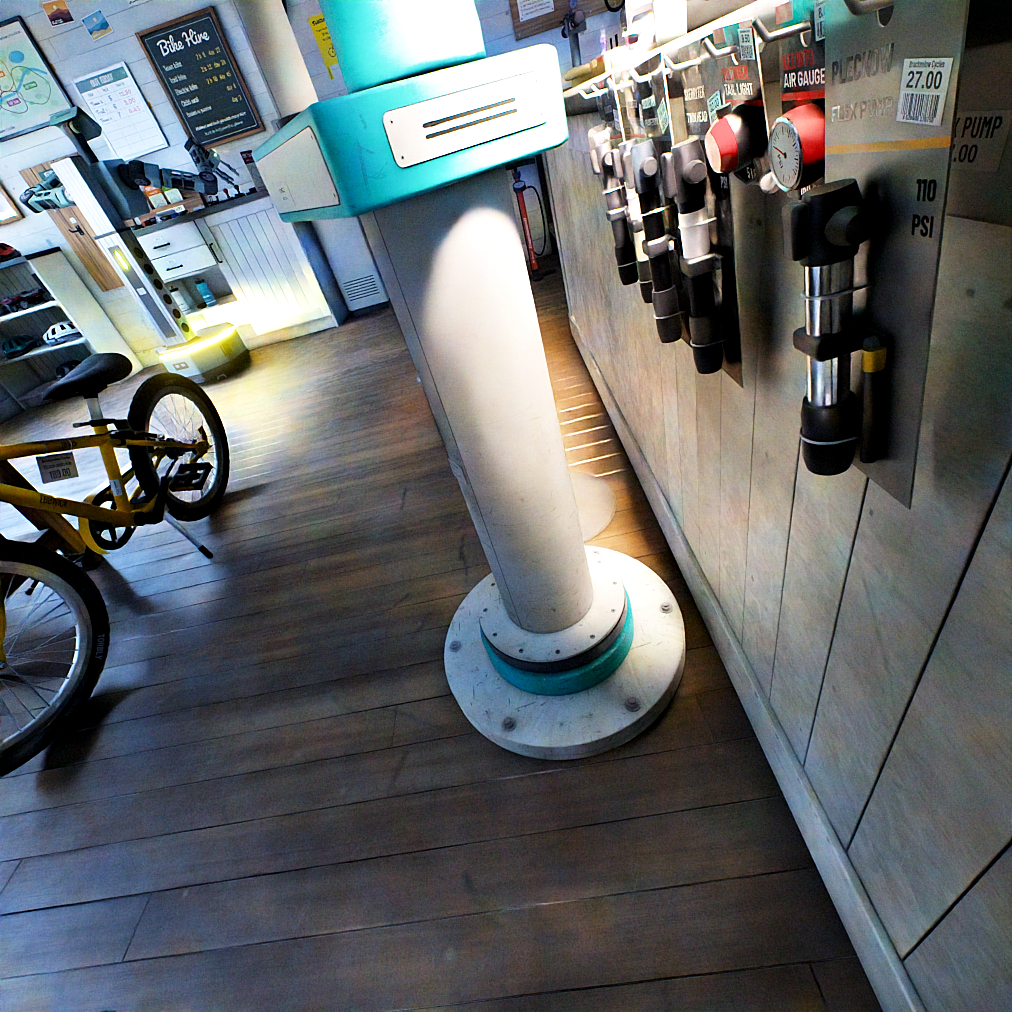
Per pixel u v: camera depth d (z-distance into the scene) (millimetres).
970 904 377
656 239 552
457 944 689
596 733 823
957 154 234
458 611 1110
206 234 3258
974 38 195
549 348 2331
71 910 852
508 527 742
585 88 844
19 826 1007
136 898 842
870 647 433
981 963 380
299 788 925
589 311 1701
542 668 858
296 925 754
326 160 413
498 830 789
